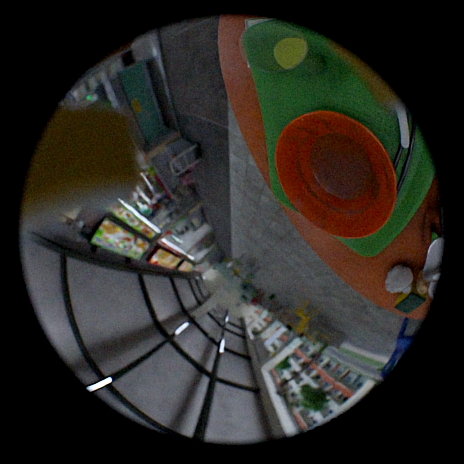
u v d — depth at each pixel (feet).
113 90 2.121
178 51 1.438
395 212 0.313
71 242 4.468
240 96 0.626
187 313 18.189
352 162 0.398
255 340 20.751
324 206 0.652
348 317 5.355
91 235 5.905
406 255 0.292
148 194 10.887
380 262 0.540
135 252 10.993
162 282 17.264
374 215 0.353
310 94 0.333
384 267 0.510
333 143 0.419
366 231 0.394
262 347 16.875
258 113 0.668
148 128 5.962
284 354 12.084
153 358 6.102
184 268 25.270
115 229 7.649
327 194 0.641
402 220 0.260
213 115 3.987
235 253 22.372
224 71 0.480
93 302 4.695
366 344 4.166
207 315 25.806
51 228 2.609
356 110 0.221
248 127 0.830
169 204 13.230
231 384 7.644
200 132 5.502
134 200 9.477
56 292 1.863
